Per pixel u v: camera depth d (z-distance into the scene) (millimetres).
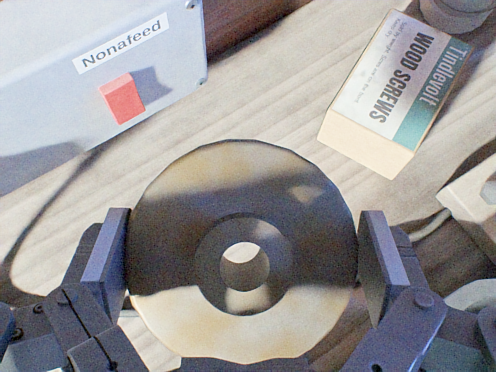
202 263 159
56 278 325
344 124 324
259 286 161
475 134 369
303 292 172
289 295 172
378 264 153
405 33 340
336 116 321
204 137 361
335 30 394
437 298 140
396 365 117
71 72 245
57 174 347
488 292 271
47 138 278
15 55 230
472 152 364
